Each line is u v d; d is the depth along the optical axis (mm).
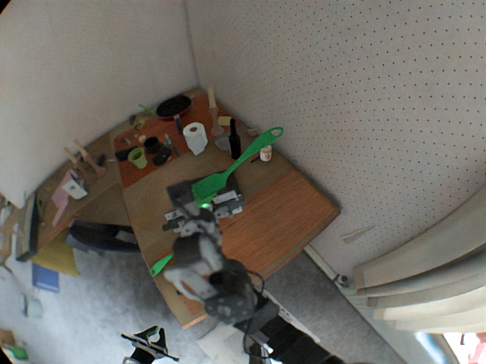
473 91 140
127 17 653
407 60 255
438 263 267
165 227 338
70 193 734
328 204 768
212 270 219
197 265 203
